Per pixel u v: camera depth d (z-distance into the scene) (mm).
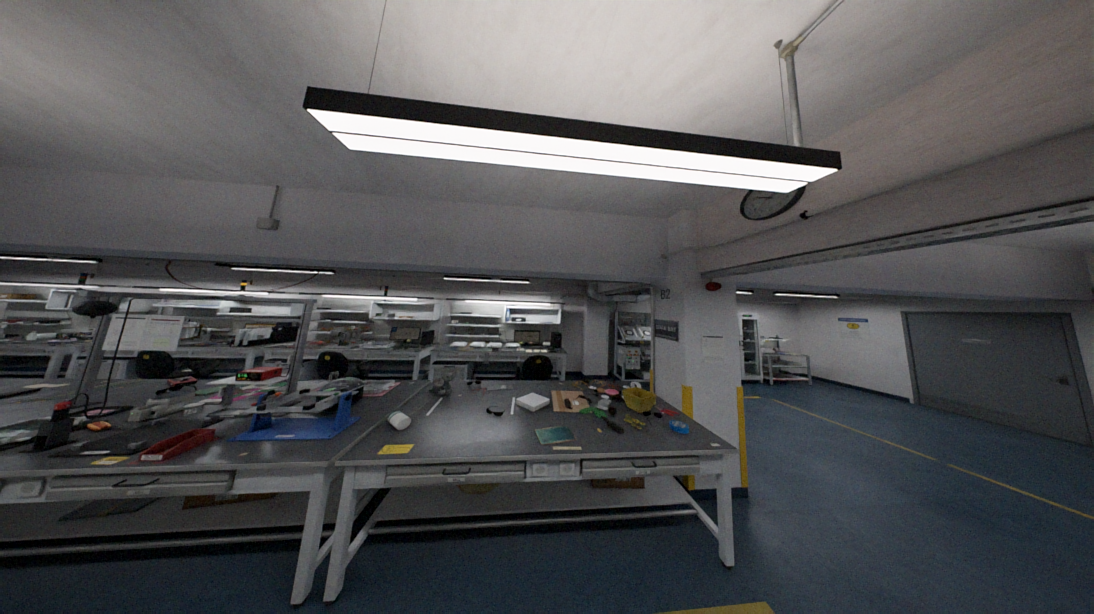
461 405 1702
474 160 644
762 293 5289
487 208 1992
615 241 2081
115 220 1677
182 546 1238
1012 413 3030
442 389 1899
